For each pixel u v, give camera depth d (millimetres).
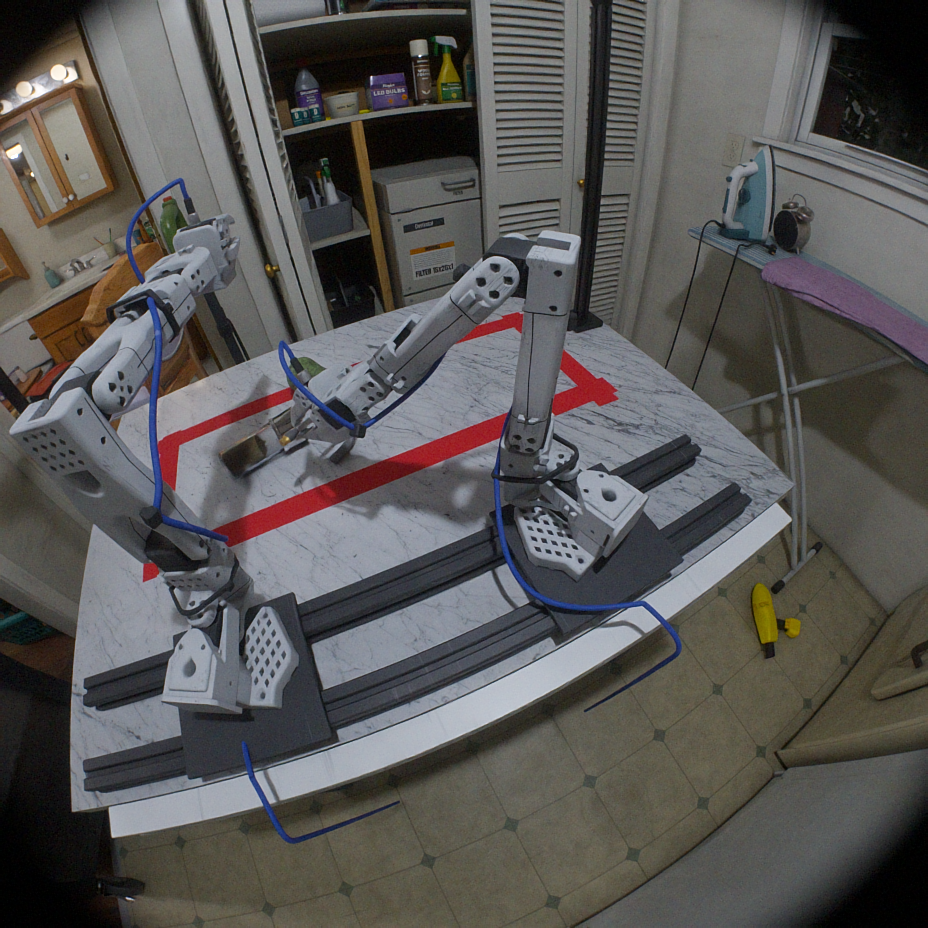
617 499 297
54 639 1099
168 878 629
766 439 1320
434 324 233
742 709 871
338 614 331
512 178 1104
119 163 1603
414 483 462
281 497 462
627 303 1670
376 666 326
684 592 348
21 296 1728
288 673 283
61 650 1071
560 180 1163
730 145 941
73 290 1573
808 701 836
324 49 1071
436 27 981
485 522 420
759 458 444
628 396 536
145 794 237
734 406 1201
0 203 1324
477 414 531
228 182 772
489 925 600
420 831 769
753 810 601
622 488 303
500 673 316
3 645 1056
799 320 1020
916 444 761
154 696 301
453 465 475
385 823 784
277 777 262
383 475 473
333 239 1241
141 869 631
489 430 509
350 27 838
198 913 578
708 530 354
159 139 632
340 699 284
